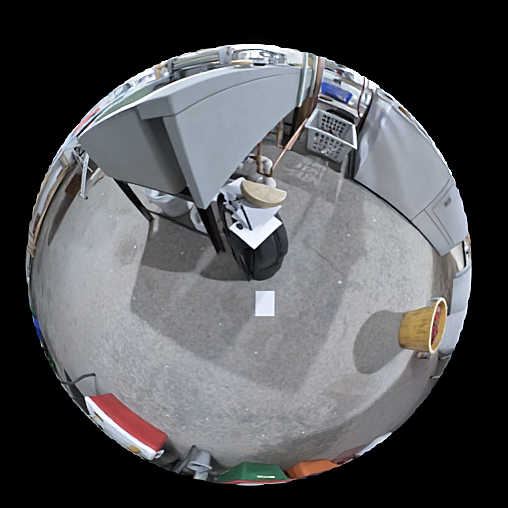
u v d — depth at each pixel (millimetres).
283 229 563
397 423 452
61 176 1202
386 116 426
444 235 753
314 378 789
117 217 1055
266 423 707
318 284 929
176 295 913
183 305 899
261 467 483
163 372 792
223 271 948
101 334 827
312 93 708
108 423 321
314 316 884
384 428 511
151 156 311
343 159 1212
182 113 184
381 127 550
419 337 576
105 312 871
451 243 699
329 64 901
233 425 702
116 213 1066
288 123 1079
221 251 977
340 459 417
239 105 293
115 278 933
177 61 210
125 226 1031
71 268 948
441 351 642
